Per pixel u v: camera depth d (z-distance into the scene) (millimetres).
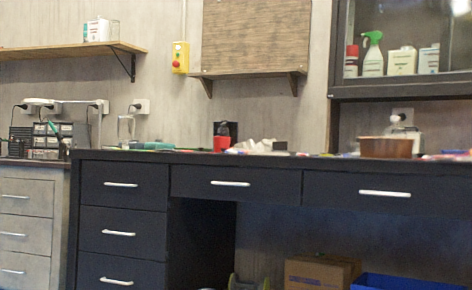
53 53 3254
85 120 3309
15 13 3584
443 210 1678
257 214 2762
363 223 2511
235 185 1975
